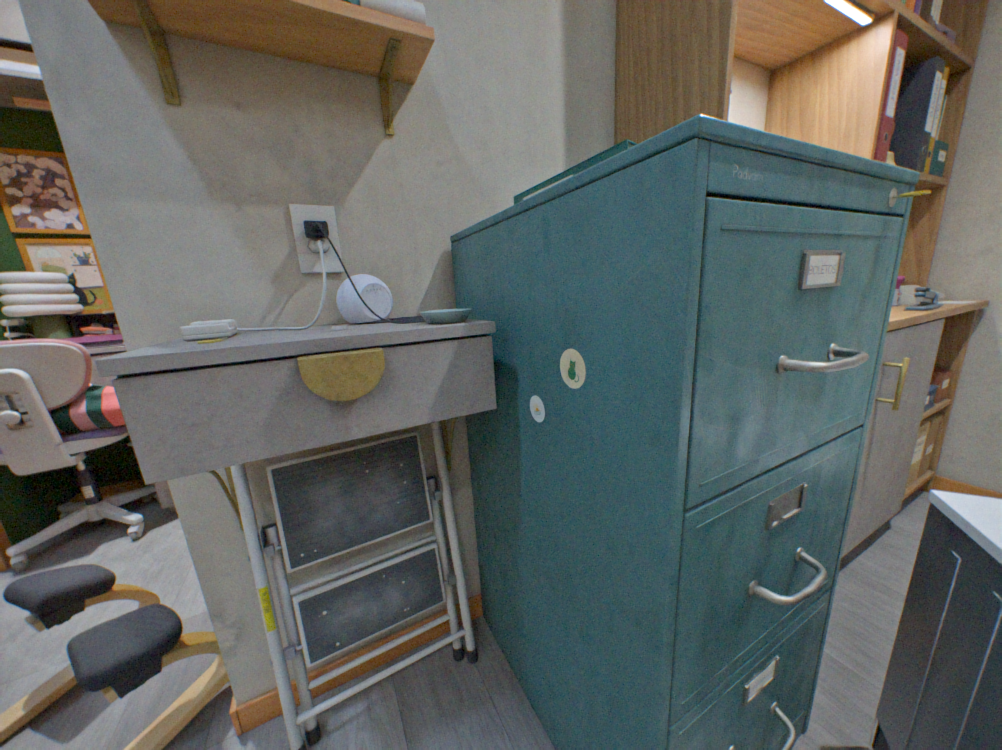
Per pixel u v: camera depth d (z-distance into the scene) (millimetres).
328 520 734
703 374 343
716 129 287
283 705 699
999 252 1256
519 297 561
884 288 501
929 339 1058
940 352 1386
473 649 889
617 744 518
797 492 491
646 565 407
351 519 753
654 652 418
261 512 723
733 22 674
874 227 452
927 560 566
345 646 753
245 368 419
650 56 822
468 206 804
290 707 704
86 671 625
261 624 763
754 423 404
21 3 476
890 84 990
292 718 705
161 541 1446
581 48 861
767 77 1189
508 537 760
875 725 676
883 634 911
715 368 350
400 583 805
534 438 591
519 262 545
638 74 856
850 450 554
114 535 1504
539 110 840
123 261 566
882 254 478
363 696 837
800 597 456
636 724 471
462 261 742
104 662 638
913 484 1371
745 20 939
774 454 440
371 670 895
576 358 459
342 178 682
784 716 587
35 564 1353
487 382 572
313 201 667
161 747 738
